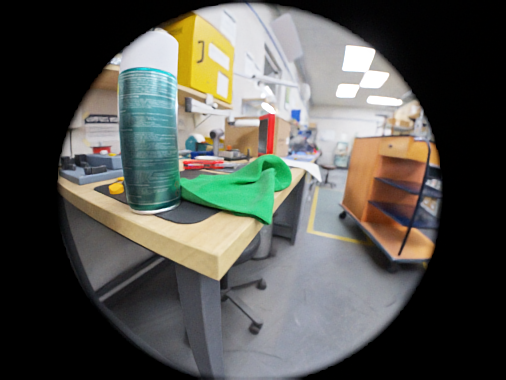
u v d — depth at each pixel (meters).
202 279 0.179
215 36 0.790
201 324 0.203
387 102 5.536
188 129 1.099
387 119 4.664
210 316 0.210
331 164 7.969
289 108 3.713
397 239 1.218
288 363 0.582
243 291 0.962
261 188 0.268
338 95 5.793
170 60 0.148
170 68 0.151
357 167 1.723
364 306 0.850
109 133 0.659
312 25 2.248
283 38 2.124
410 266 1.154
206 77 0.807
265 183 0.267
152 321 0.720
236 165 0.519
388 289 0.955
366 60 3.010
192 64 0.704
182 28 0.668
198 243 0.134
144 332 0.654
